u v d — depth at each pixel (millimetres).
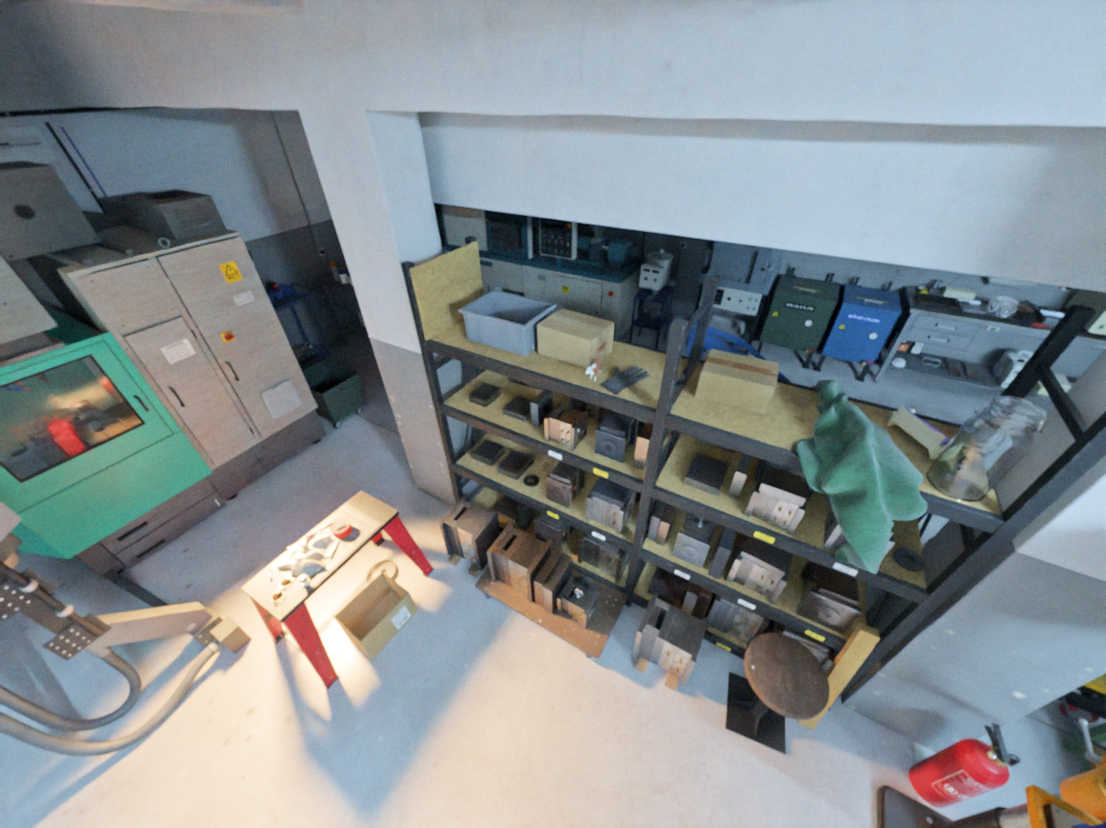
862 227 1482
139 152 3356
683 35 1074
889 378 4577
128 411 3046
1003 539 1295
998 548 1317
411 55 1464
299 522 3141
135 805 1906
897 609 1949
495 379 2699
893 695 1958
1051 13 793
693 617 2205
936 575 1734
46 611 1792
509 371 2017
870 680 1982
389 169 1858
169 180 3558
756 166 1540
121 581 2740
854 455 1392
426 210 2104
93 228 2476
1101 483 1139
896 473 1366
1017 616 1456
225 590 2720
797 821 1842
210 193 3822
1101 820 1164
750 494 1922
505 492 2637
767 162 1518
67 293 2700
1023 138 1197
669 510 2235
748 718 2132
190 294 2634
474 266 2364
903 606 1904
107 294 2327
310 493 3365
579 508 2499
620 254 4769
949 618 1593
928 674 1788
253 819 1865
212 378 2882
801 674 1850
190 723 2151
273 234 4372
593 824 1841
